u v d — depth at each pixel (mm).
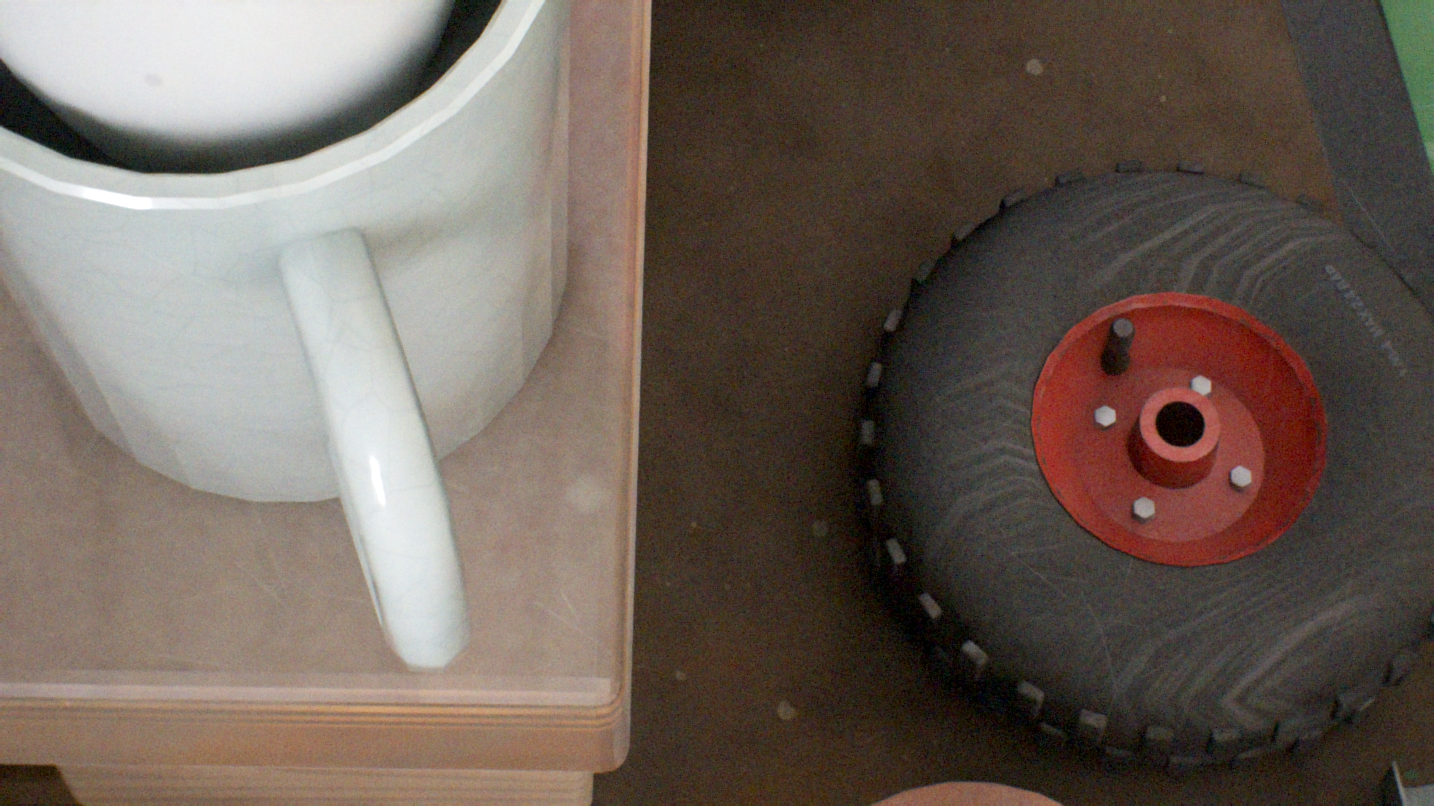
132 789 423
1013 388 1275
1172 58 1442
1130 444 1287
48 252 328
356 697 379
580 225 408
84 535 386
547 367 398
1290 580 1235
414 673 379
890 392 1279
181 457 377
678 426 1352
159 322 337
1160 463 1268
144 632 381
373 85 322
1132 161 1341
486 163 331
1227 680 1219
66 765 414
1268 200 1319
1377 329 1285
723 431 1352
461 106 315
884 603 1316
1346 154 1418
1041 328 1288
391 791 422
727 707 1294
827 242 1395
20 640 380
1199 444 1267
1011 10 1453
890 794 1278
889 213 1402
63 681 378
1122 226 1306
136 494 389
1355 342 1284
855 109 1427
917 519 1251
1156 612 1228
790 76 1435
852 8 1452
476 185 333
